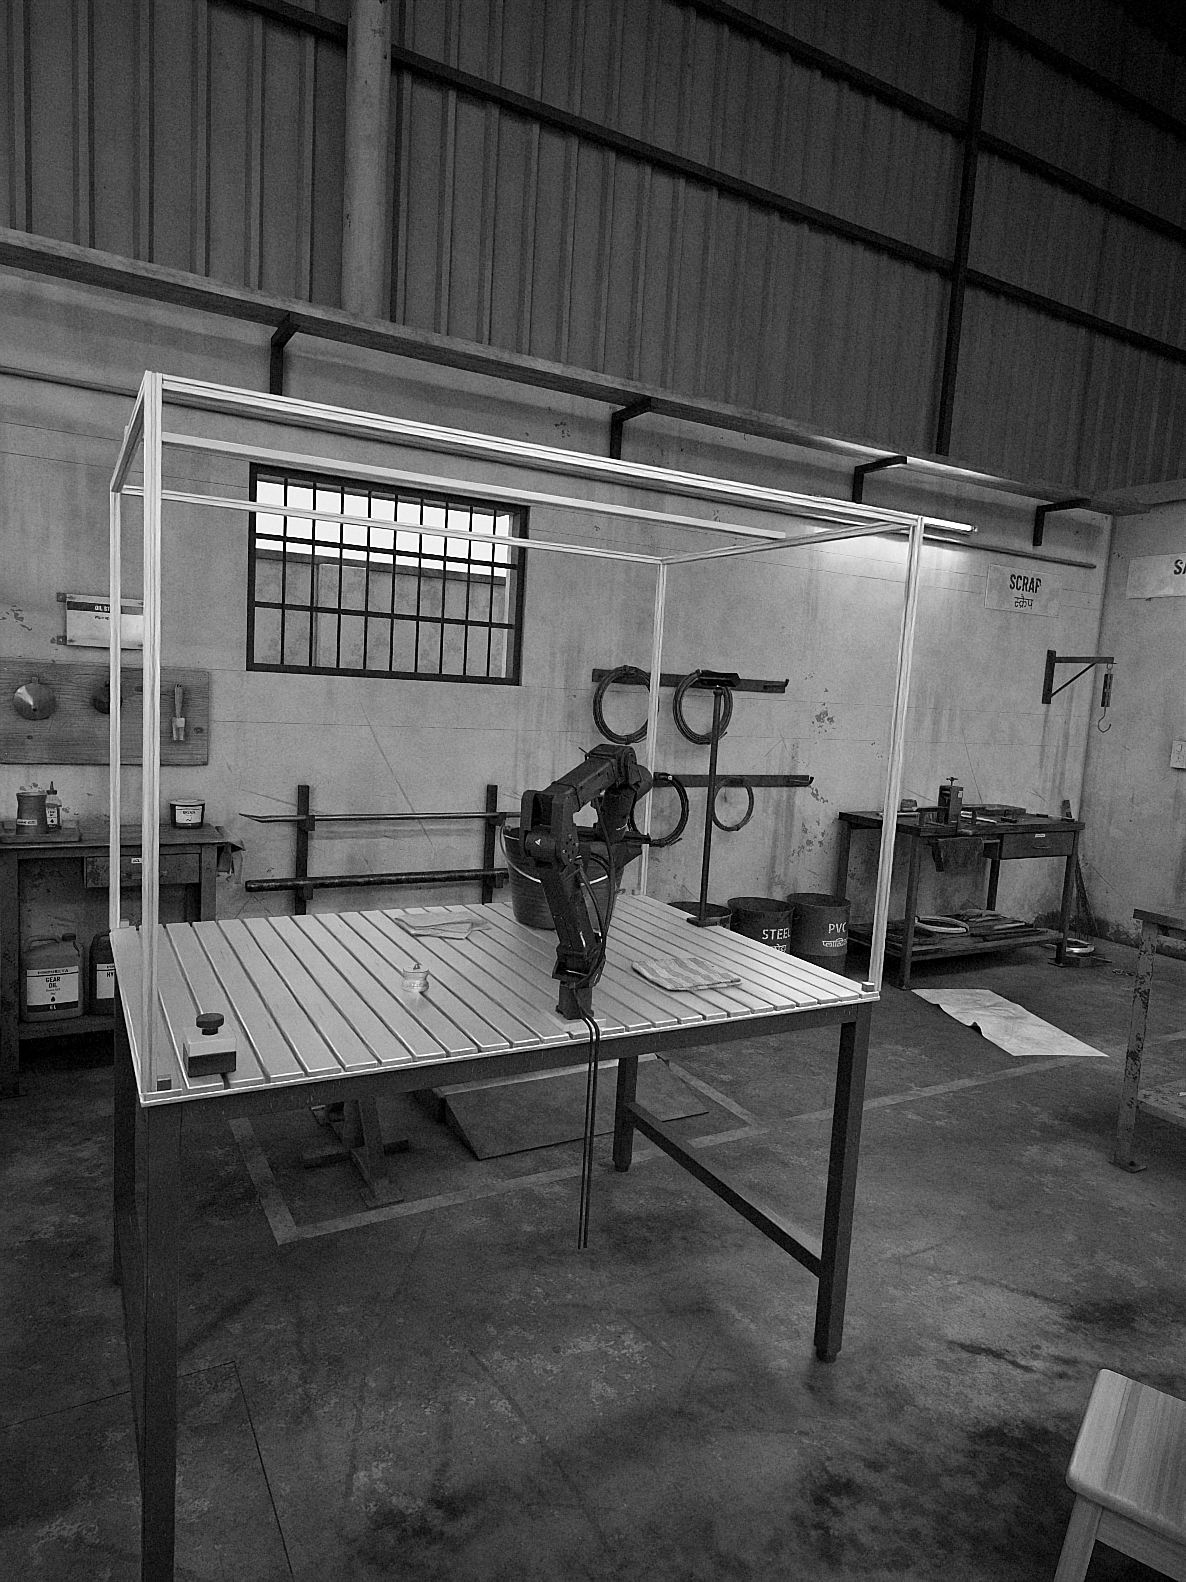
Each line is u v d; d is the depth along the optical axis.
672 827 4.904
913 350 5.652
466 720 4.284
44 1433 1.847
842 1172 2.107
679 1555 1.663
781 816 5.250
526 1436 1.904
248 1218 2.597
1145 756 6.141
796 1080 3.740
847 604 5.293
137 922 3.724
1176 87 6.472
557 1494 1.773
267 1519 1.688
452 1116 3.165
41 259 3.099
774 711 5.135
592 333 4.641
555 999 1.909
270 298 3.376
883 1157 3.151
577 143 4.457
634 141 4.540
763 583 4.994
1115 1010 4.864
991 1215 2.831
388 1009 1.790
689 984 2.012
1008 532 5.850
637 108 4.611
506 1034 1.698
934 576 5.591
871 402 5.516
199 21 3.665
